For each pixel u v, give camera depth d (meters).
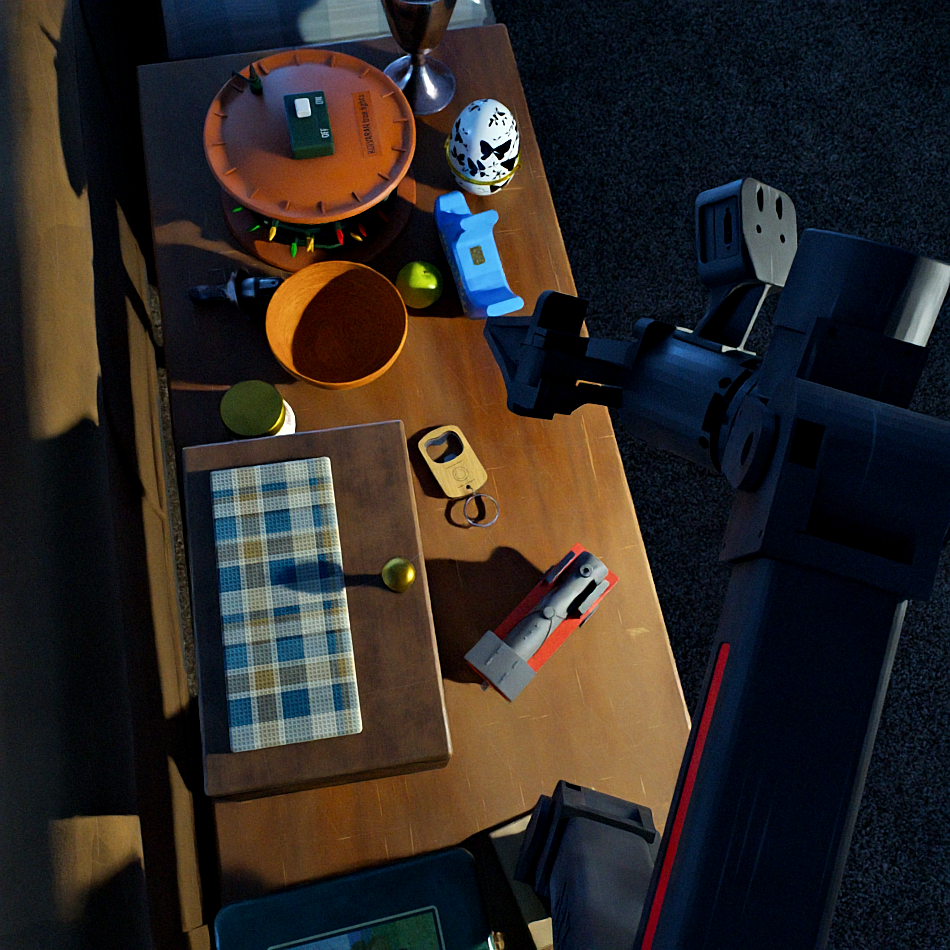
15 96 0.877
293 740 0.658
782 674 0.331
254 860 0.741
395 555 0.711
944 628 1.618
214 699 0.670
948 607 1.629
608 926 0.469
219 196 0.941
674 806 0.358
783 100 1.977
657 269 1.832
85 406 0.823
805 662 0.332
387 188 0.849
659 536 1.647
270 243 0.920
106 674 0.750
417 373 0.887
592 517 0.848
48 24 0.936
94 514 0.793
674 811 0.356
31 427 0.778
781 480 0.336
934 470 0.336
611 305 1.802
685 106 1.962
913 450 0.339
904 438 0.341
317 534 0.707
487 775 0.771
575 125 1.932
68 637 0.725
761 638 0.333
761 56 2.014
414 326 0.903
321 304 0.885
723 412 0.448
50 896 0.665
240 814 0.752
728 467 0.391
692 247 1.846
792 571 0.337
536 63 1.979
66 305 0.834
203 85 0.985
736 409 0.432
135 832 0.741
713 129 1.951
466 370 0.891
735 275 0.448
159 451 1.493
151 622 1.275
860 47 2.035
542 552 0.835
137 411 1.420
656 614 0.822
